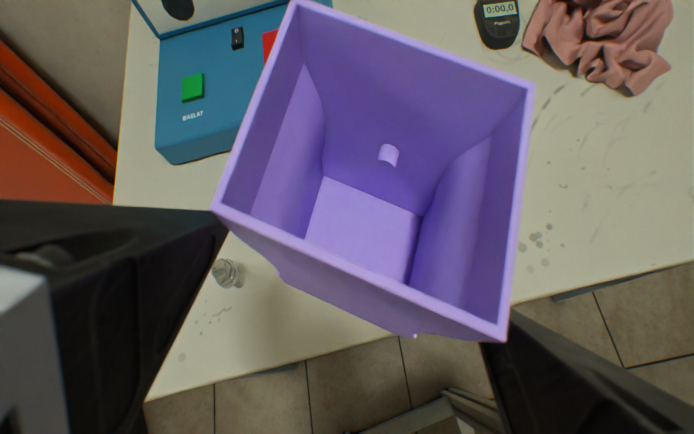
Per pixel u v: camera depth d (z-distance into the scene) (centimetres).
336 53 10.8
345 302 13.8
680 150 35.8
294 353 33.7
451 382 97.0
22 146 58.6
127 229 5.9
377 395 98.1
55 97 59.5
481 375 96.7
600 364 7.3
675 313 96.4
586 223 34.5
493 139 10.9
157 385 34.2
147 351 6.0
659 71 36.6
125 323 5.2
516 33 40.9
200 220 8.2
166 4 39.5
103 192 68.2
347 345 33.4
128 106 46.5
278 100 10.2
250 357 34.1
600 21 38.6
